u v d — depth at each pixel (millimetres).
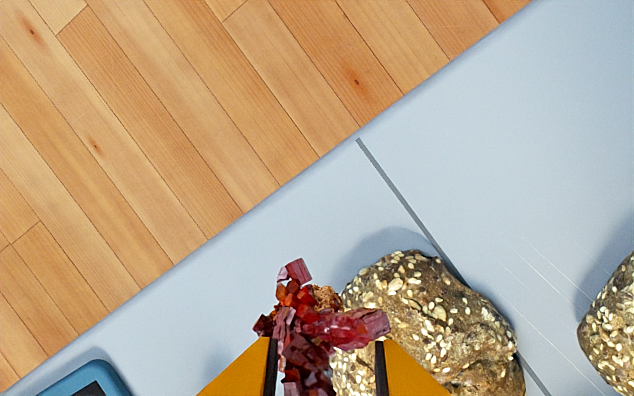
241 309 524
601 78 425
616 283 426
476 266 468
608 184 436
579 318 457
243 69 1306
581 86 429
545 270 457
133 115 1388
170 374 553
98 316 1509
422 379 192
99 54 1381
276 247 506
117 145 1412
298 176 494
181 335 543
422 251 476
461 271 472
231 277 521
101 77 1390
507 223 457
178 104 1357
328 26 1246
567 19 423
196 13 1309
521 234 456
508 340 457
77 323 1527
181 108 1357
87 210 1463
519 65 435
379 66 1236
